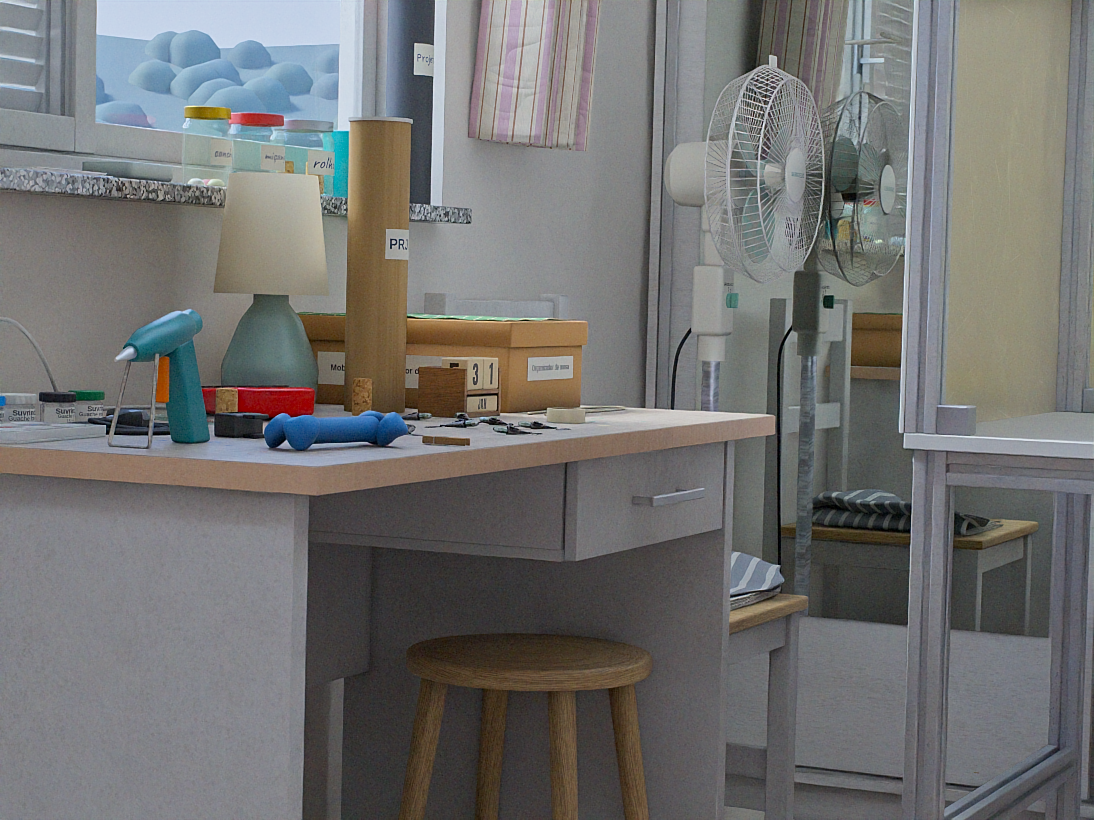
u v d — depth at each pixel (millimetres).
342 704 3244
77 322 2670
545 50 3444
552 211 3770
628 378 4073
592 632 3023
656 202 4071
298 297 3092
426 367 2733
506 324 2830
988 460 2900
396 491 2640
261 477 1996
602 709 3021
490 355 2846
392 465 2086
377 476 2063
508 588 3072
